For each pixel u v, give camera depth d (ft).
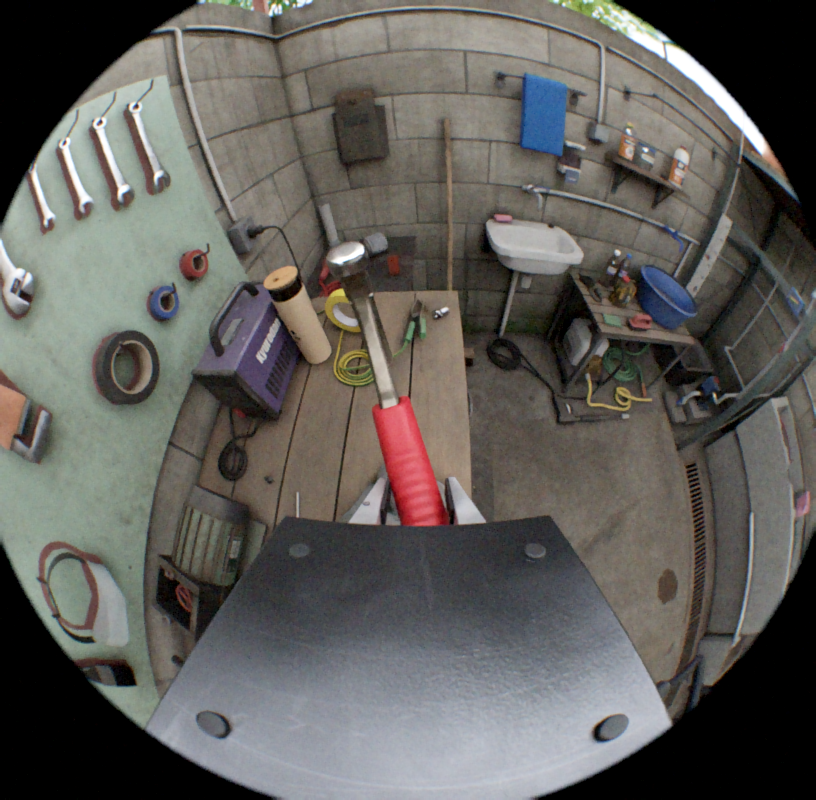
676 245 2.819
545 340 5.477
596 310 3.428
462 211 3.468
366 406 1.797
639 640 1.769
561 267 3.049
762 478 1.322
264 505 1.459
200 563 0.880
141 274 0.942
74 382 0.559
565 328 5.335
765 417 1.517
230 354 1.360
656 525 2.982
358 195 3.321
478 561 0.186
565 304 4.763
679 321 2.833
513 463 4.129
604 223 3.085
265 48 0.913
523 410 4.641
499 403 4.767
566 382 4.540
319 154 2.704
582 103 1.534
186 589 0.807
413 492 0.445
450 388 1.815
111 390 0.719
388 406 0.549
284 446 1.678
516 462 4.132
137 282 0.925
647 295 3.148
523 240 3.480
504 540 0.208
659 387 4.494
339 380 1.932
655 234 2.856
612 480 3.666
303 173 2.860
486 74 1.570
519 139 2.331
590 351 3.640
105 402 0.770
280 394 1.788
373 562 0.190
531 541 0.200
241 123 1.386
